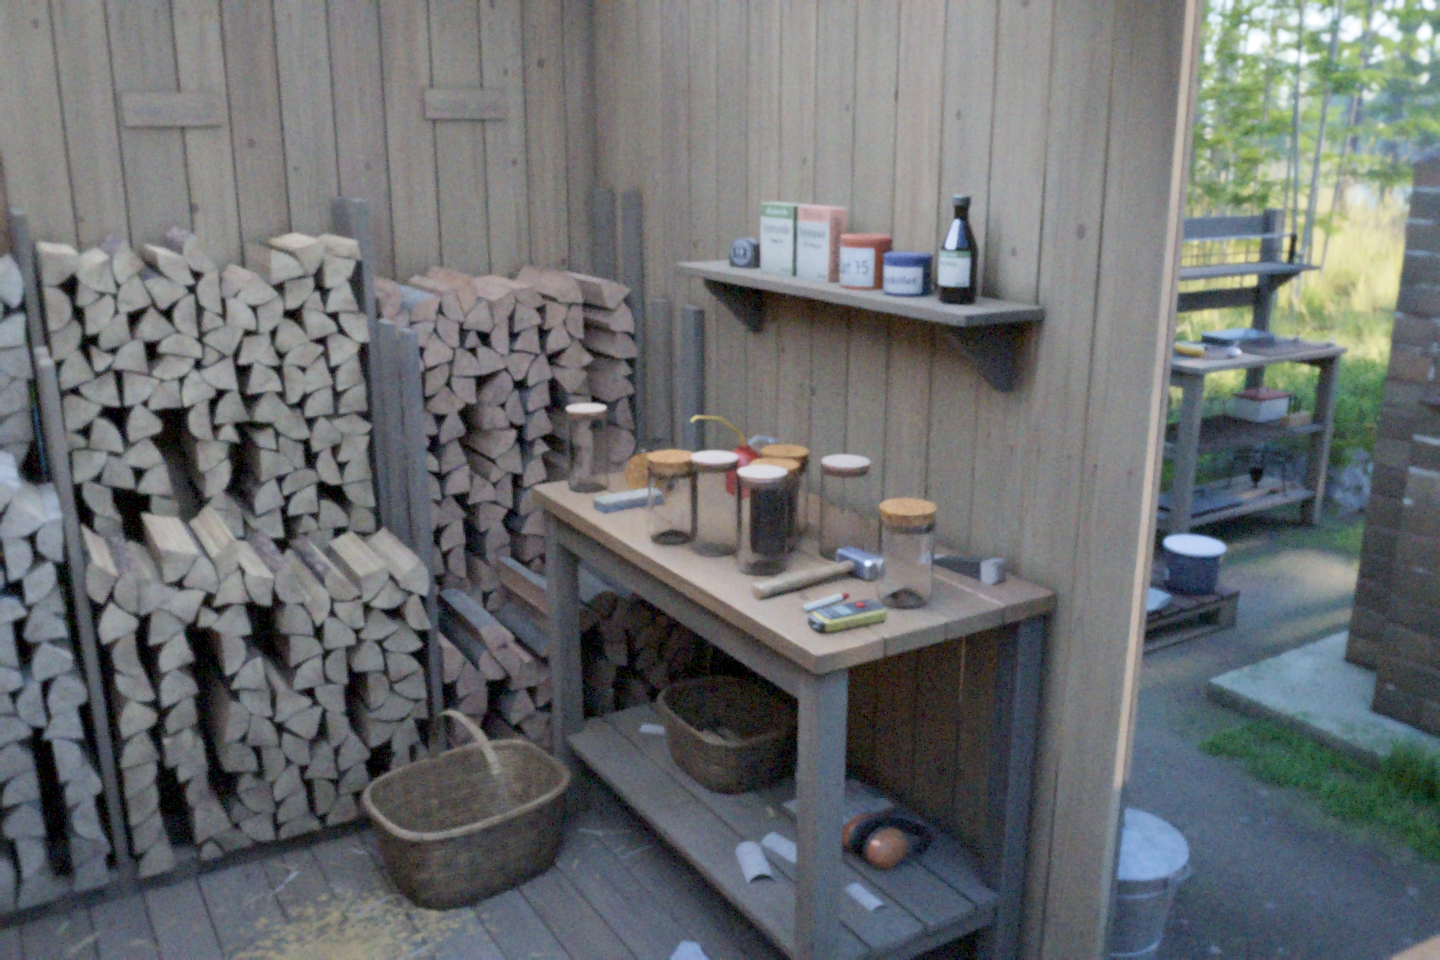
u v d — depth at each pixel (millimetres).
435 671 3032
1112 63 1985
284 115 3129
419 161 3337
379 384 3128
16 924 2644
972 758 2532
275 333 2952
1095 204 2056
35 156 2858
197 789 2760
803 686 2072
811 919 2157
